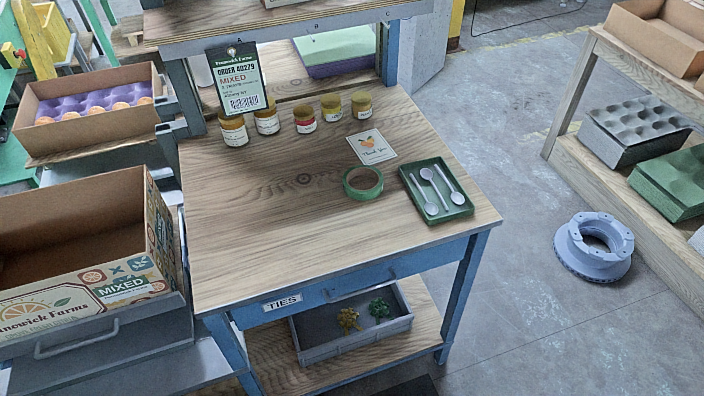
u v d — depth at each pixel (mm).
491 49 3201
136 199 1122
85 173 1481
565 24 3454
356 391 1545
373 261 913
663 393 1522
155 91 1470
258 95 981
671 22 1831
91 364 1025
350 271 909
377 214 991
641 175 1872
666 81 1585
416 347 1440
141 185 1096
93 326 960
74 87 1549
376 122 1227
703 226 1665
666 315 1725
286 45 1544
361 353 1429
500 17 3559
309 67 1328
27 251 1119
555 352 1629
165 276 967
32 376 1008
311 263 901
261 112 1128
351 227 966
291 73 1414
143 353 1043
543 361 1607
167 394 1037
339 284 962
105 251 1114
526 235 2011
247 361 1091
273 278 878
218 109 1283
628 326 1695
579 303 1767
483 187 2229
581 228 1944
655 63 1642
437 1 2536
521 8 3669
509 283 1837
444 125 2588
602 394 1523
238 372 1080
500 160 2367
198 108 1141
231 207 1013
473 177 2280
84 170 1491
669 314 1727
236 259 912
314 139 1180
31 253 1114
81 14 2991
